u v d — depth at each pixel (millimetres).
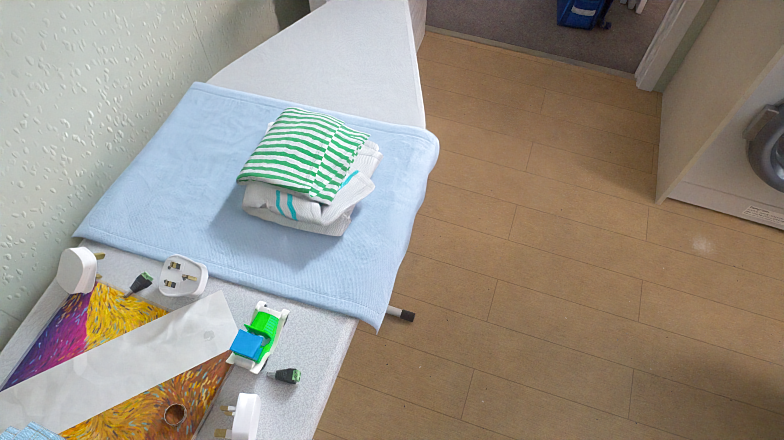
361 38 831
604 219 1681
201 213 647
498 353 1441
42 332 561
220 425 513
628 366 1421
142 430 507
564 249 1621
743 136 1368
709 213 1696
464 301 1525
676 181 1597
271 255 616
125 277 601
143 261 612
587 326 1484
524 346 1452
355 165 668
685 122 1640
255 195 618
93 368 539
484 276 1569
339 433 1326
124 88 727
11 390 525
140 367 541
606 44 2153
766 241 1638
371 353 1440
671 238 1643
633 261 1598
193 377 536
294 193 620
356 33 838
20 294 649
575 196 1730
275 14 1088
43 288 685
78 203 705
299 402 526
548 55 2104
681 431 1326
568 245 1628
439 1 2301
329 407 1361
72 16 605
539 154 1827
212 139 713
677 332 1473
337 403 1367
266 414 519
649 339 1462
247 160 651
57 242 688
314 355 553
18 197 606
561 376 1406
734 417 1344
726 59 1436
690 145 1538
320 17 860
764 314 1502
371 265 604
